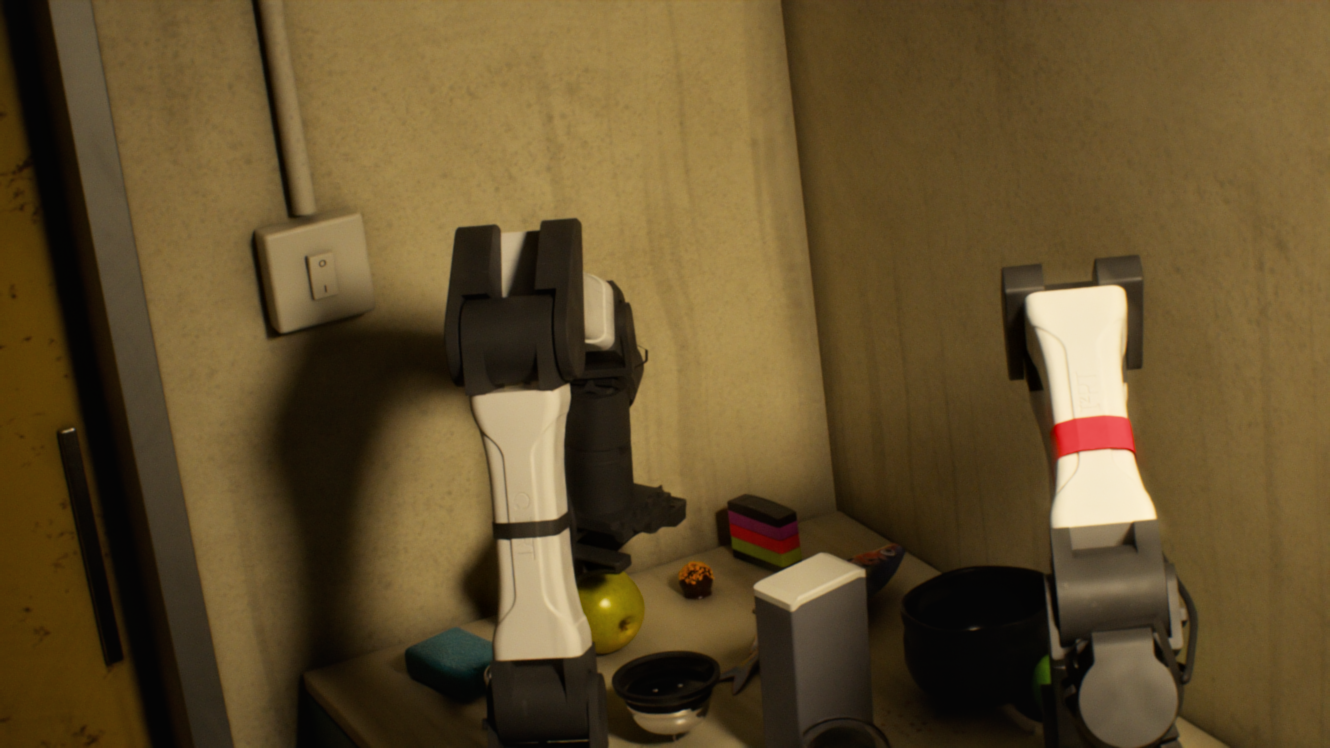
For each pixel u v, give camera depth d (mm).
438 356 2413
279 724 2439
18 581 2388
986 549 2379
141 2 2219
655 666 2238
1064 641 1700
